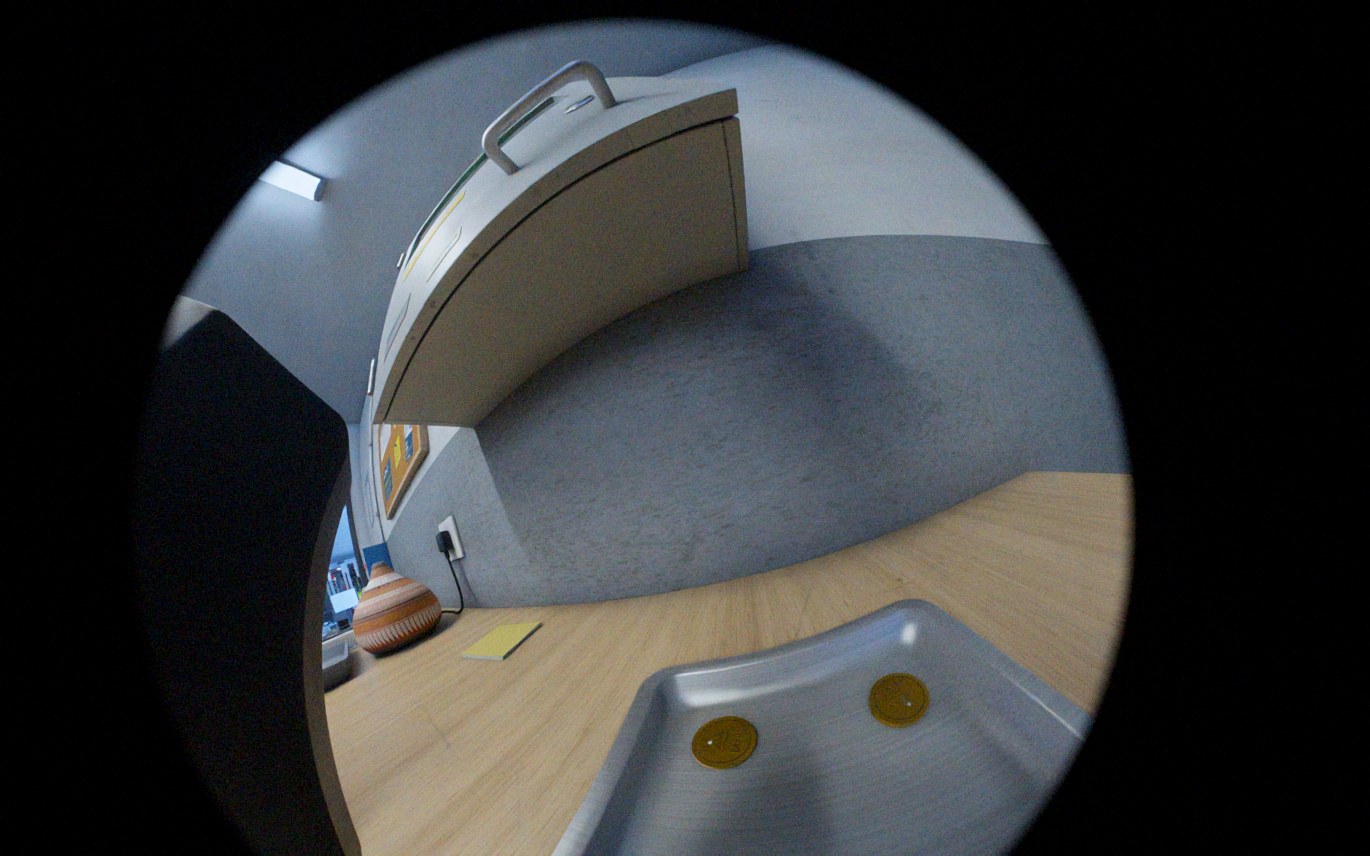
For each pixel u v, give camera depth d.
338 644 0.208
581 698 0.113
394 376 0.136
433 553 0.477
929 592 0.061
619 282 0.151
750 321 0.159
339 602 1.420
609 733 0.083
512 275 0.107
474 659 0.186
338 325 0.352
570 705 0.108
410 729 0.078
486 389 0.247
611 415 0.233
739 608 0.159
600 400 0.235
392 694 0.116
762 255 0.126
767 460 0.185
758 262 0.131
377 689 0.121
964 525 0.069
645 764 0.056
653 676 0.096
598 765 0.065
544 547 0.301
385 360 0.137
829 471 0.162
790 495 0.182
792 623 0.115
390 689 0.124
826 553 0.175
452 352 0.158
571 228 0.081
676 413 0.208
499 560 0.349
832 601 0.112
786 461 0.178
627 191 0.057
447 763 0.059
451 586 0.460
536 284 0.126
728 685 0.083
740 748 0.052
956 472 0.090
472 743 0.077
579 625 0.223
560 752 0.074
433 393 0.197
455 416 0.267
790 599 0.139
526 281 0.119
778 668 0.076
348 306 0.318
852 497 0.156
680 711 0.082
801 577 0.159
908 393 0.105
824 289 0.113
